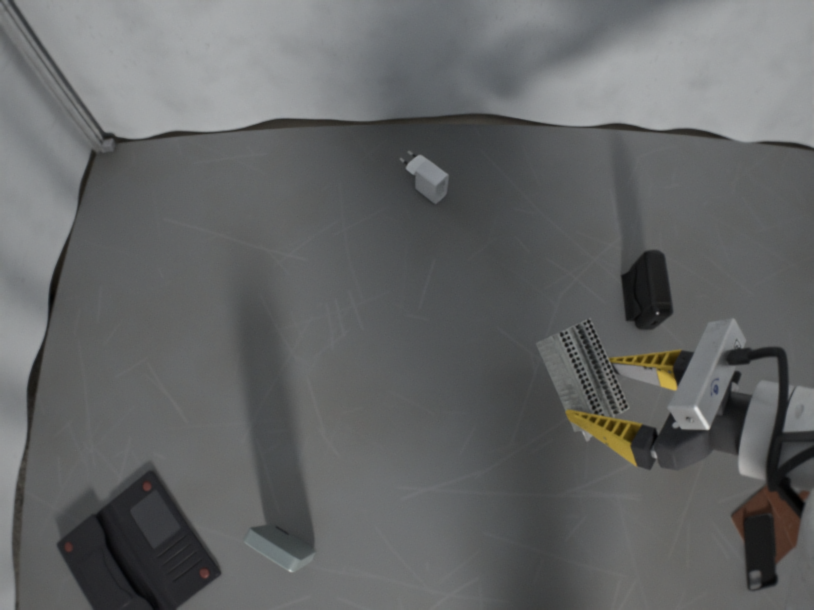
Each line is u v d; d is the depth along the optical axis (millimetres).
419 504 613
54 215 708
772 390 318
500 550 592
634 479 626
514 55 719
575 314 713
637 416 658
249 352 683
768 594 558
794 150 855
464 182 793
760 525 593
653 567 581
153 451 626
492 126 838
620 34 654
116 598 536
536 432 649
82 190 1017
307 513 605
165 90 734
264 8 620
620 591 570
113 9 576
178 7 585
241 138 822
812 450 253
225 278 724
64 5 544
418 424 652
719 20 611
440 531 601
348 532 598
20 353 635
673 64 706
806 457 255
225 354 681
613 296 724
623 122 853
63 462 612
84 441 626
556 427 652
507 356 688
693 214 784
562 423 654
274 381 668
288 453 633
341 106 806
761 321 714
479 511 611
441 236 755
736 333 343
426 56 716
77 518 584
